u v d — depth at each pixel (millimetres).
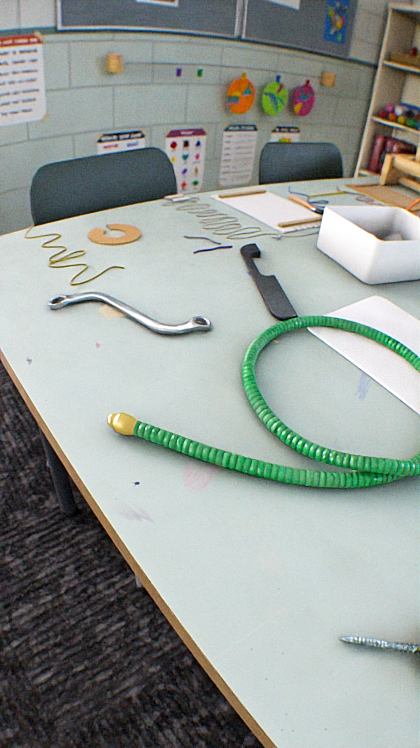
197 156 2033
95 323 460
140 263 562
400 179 1004
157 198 847
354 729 201
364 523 300
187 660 826
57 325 456
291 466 336
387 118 2363
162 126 1816
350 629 245
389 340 443
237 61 1754
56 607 892
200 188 2181
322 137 2391
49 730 708
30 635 843
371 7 1840
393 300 537
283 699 216
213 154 2076
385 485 325
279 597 261
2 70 1281
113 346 433
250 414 374
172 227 657
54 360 415
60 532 1025
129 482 320
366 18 1886
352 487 317
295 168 982
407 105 2323
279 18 1660
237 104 1874
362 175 2739
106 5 1280
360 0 1775
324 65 2009
